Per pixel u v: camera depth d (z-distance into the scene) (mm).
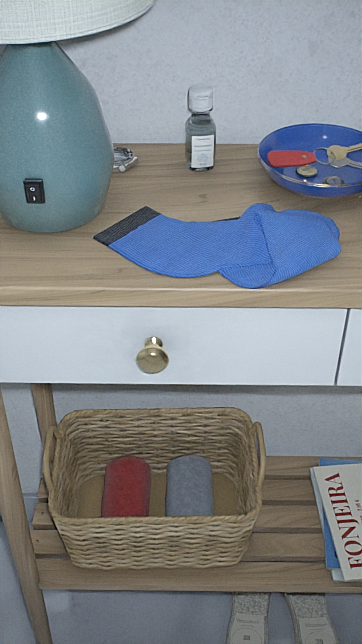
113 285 731
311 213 823
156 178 888
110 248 778
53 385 1259
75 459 1228
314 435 1329
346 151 883
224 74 912
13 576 1401
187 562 1131
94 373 826
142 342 796
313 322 774
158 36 884
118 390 1264
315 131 919
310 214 821
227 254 758
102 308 767
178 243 779
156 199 852
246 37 883
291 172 892
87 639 1308
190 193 862
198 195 859
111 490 1171
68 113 726
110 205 843
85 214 796
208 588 1127
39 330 787
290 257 734
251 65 905
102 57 901
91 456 1245
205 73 912
